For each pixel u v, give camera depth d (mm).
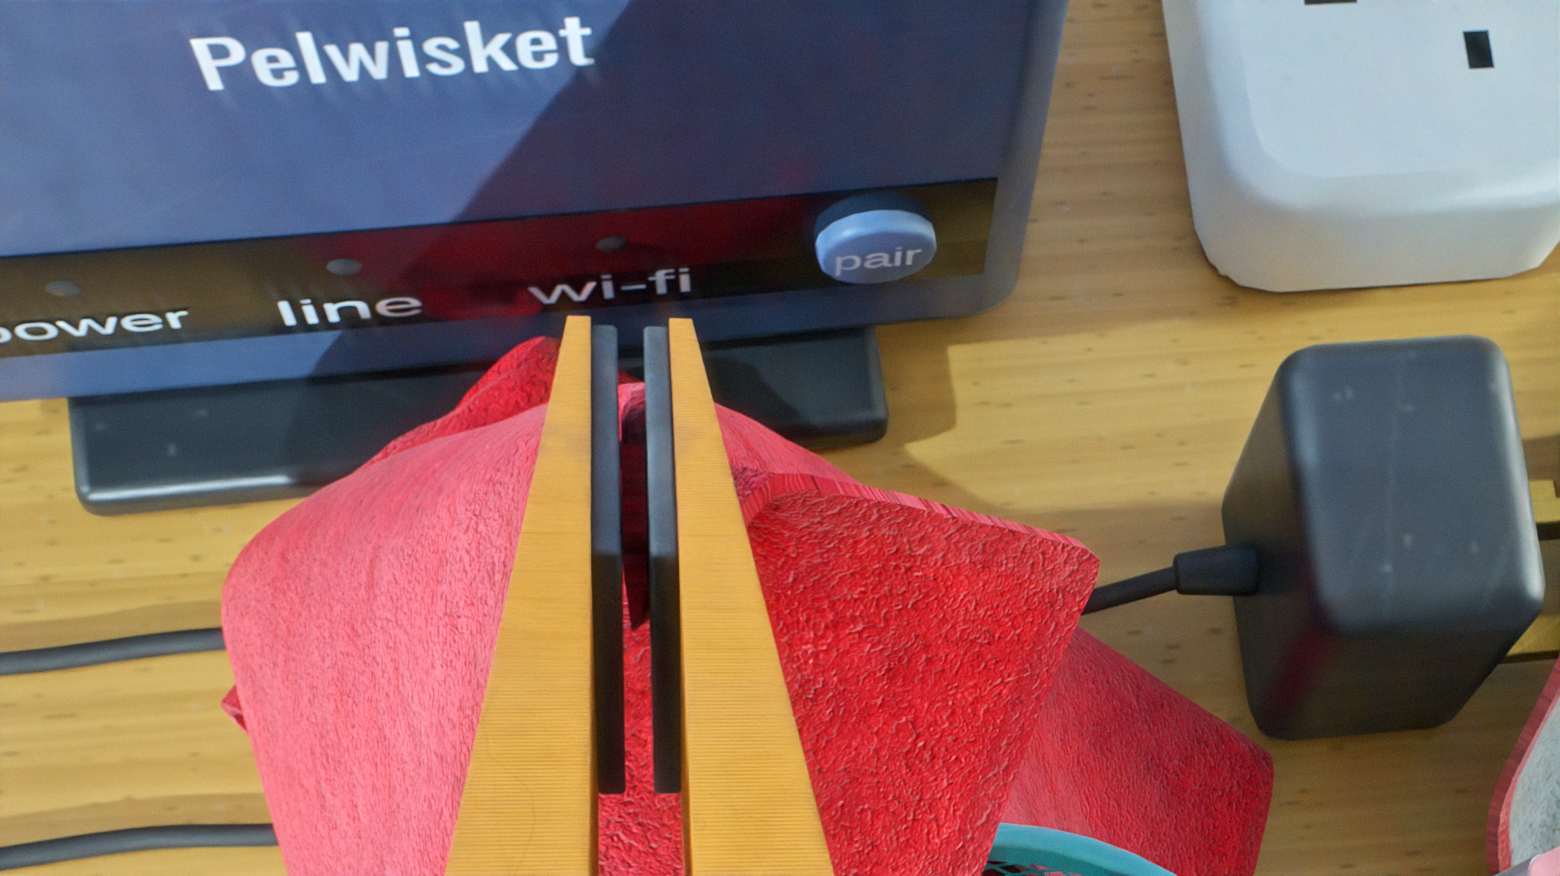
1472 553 363
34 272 352
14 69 308
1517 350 436
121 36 305
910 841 261
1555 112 413
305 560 323
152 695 395
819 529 234
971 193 370
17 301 359
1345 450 364
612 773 198
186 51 310
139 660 396
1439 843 414
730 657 174
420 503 276
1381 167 407
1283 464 370
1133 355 427
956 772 261
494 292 377
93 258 351
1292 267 423
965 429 421
